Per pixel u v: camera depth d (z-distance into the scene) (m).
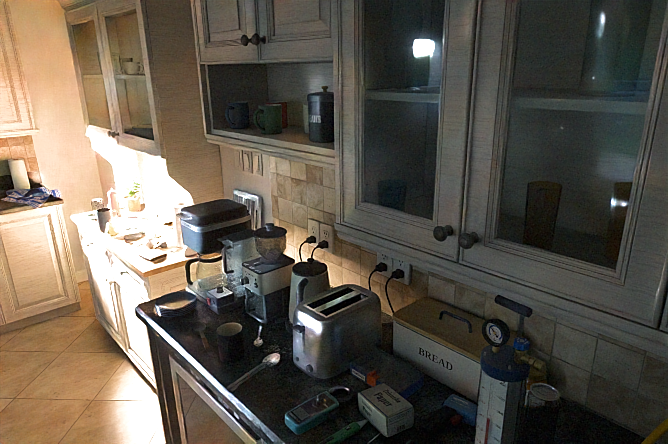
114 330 3.019
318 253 1.927
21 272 3.250
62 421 2.491
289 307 1.591
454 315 1.335
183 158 2.240
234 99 1.821
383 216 1.126
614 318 0.779
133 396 2.671
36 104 3.615
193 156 2.272
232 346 1.409
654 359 1.067
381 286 1.689
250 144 1.583
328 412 1.186
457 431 1.149
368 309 1.373
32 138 3.648
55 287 3.419
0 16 3.080
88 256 3.053
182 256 2.373
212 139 1.786
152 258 2.313
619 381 1.136
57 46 3.620
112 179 3.783
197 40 1.683
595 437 1.123
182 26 2.097
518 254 0.884
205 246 1.700
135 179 3.088
